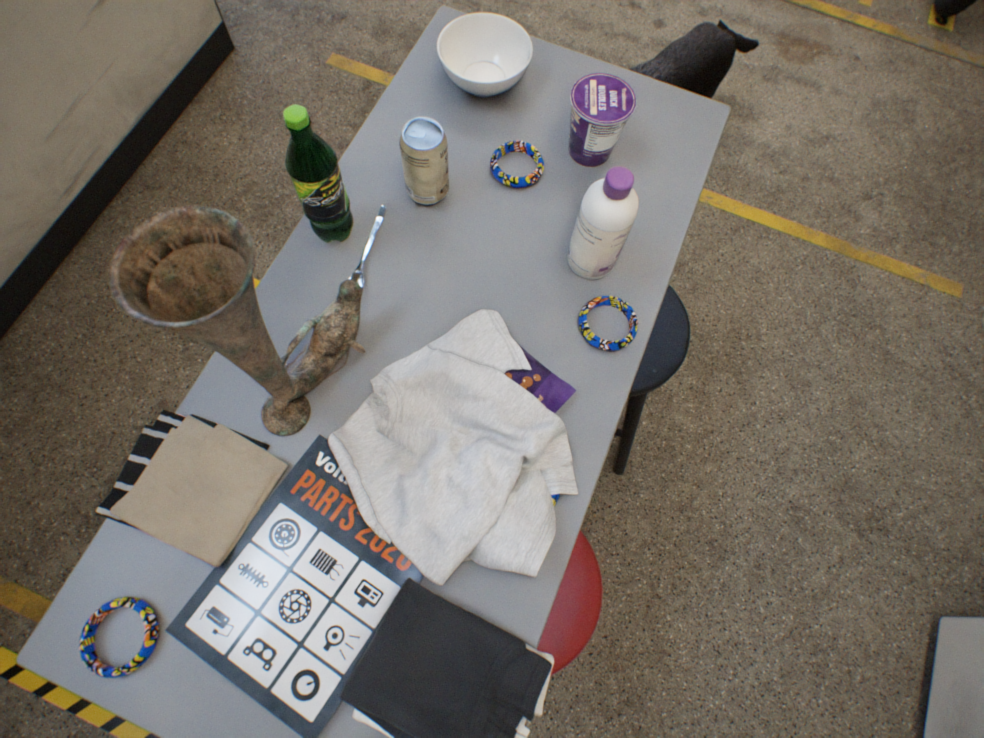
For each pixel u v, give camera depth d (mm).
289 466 765
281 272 863
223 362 810
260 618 688
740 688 1374
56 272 1659
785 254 1799
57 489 1455
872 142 1971
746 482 1546
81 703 1297
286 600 696
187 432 766
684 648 1398
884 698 1381
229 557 710
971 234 1860
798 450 1583
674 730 1337
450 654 678
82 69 1507
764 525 1509
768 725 1350
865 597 1459
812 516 1523
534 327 851
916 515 1537
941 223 1869
